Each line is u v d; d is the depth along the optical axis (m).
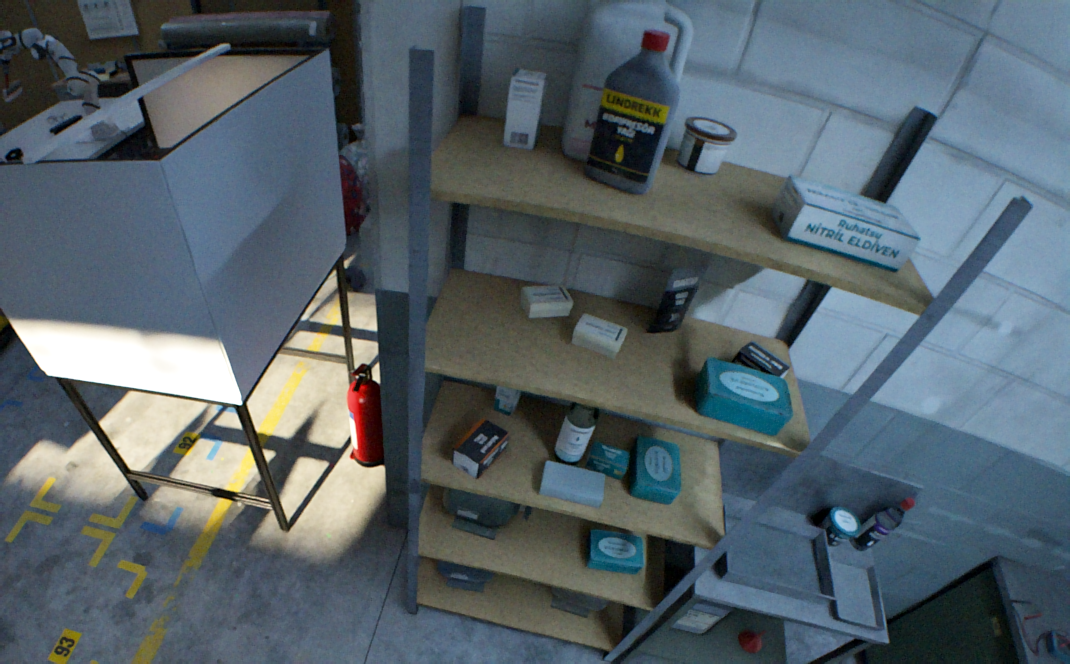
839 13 0.609
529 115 0.786
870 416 1.243
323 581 2.284
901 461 1.324
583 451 1.378
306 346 3.064
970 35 0.544
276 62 1.548
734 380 0.978
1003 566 1.431
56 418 2.788
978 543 1.463
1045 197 0.682
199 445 2.671
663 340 1.127
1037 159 0.639
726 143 0.760
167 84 1.665
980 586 1.513
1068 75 0.507
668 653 1.904
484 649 2.138
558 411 1.530
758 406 0.941
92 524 2.427
